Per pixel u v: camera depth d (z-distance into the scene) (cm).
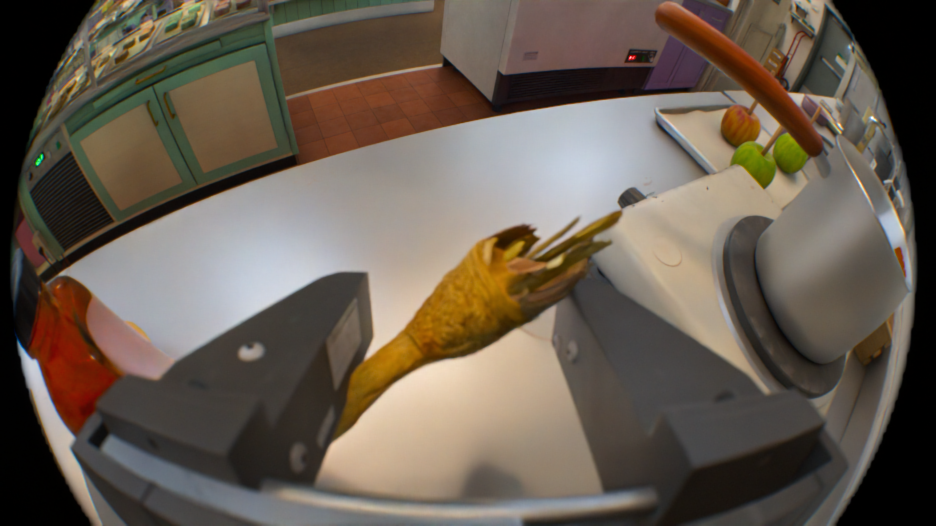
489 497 22.0
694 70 233.9
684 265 26.1
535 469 23.3
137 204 117.9
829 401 20.3
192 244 29.8
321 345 7.8
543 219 36.0
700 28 16.9
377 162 37.8
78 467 15.1
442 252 32.4
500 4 146.0
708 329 23.1
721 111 56.6
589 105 49.8
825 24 241.6
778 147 49.1
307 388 7.0
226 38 94.3
